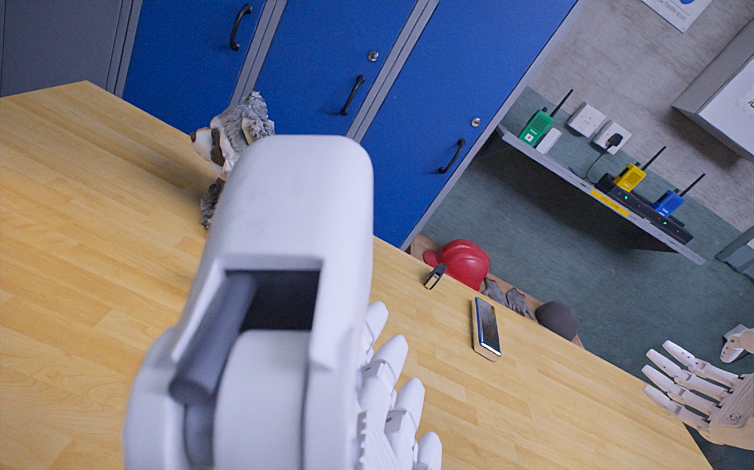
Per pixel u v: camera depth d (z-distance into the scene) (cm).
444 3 87.9
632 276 169.9
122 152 64.7
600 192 127.8
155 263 51.2
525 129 127.5
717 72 123.3
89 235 49.3
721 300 172.1
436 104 98.6
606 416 80.1
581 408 77.5
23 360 35.6
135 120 73.7
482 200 158.5
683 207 152.9
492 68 93.5
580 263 168.9
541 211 158.7
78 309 41.6
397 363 16.8
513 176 152.5
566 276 172.7
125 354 40.6
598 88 134.8
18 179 50.2
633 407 89.0
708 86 123.8
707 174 145.9
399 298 74.0
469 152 103.9
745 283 167.0
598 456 68.6
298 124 104.0
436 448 16.5
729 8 120.7
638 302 176.2
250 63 97.5
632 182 134.0
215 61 98.0
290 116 103.1
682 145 141.6
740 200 149.7
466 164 105.5
